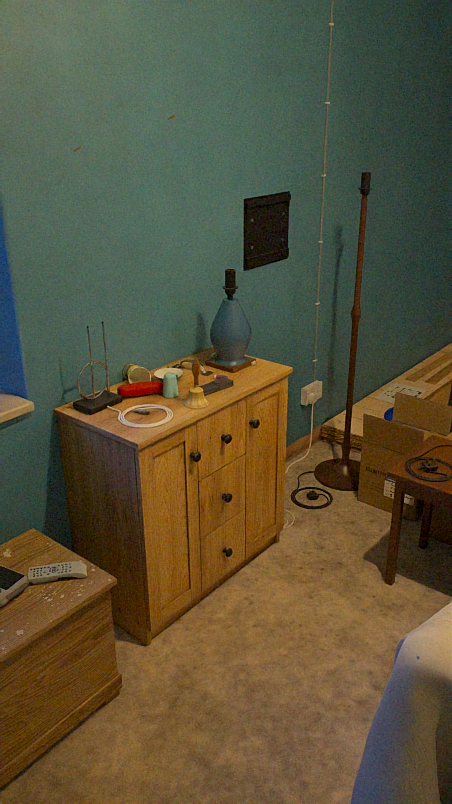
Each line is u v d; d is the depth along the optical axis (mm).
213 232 2587
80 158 2035
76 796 1815
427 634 1081
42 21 1831
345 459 3303
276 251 2915
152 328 2463
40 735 1887
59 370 2180
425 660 1042
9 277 1968
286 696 2111
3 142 1832
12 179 1880
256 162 2679
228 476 2394
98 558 2337
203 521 2345
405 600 2513
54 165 1972
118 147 2135
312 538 2877
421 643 1065
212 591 2568
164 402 2232
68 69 1928
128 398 2266
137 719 2038
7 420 2041
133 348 2414
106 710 2070
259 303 2940
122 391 2245
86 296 2188
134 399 2257
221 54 2380
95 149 2069
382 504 3061
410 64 3421
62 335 2153
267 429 2531
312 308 3293
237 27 2407
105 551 2292
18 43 1794
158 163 2282
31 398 2124
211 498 2346
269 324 3041
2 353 2133
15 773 1837
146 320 2429
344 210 3289
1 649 1684
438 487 2294
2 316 2062
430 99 3686
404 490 2403
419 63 3489
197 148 2406
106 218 2170
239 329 2432
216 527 2418
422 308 4340
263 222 2811
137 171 2220
